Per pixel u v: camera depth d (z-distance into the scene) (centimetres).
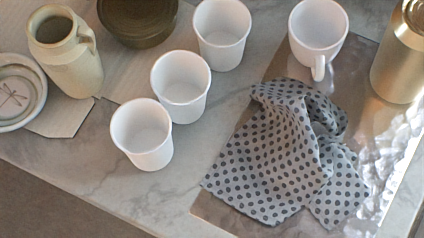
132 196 55.7
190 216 55.0
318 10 56.5
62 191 137.1
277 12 61.2
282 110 54.5
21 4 61.8
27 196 136.9
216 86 58.9
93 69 54.7
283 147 54.1
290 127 53.9
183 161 56.6
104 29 60.7
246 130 57.3
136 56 59.7
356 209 54.9
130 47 59.5
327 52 54.1
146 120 55.7
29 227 134.7
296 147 52.7
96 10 61.4
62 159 57.0
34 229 134.6
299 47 54.2
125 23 57.7
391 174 55.8
